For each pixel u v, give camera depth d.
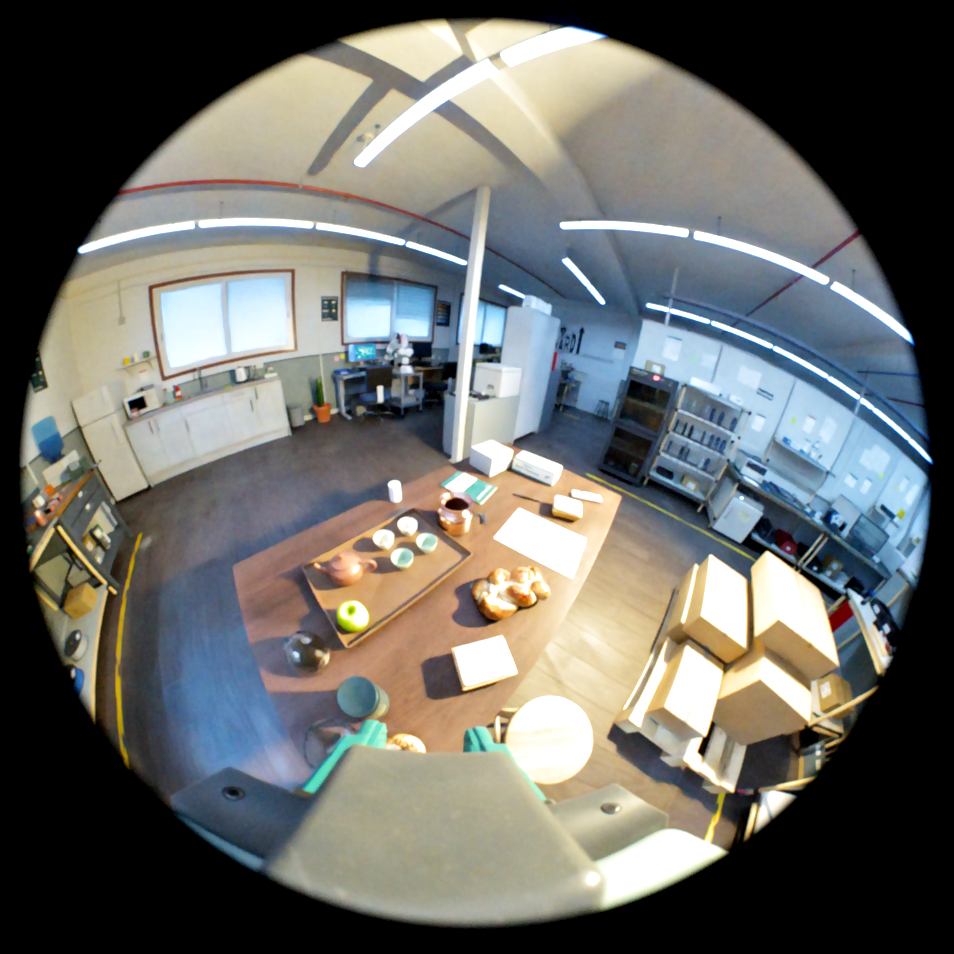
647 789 0.354
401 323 4.083
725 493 1.977
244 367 2.186
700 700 0.513
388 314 3.816
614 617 1.228
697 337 1.915
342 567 0.532
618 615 1.238
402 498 0.932
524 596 0.547
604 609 1.283
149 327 1.016
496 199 1.422
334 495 1.977
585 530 0.873
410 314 4.040
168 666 0.425
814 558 1.138
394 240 2.075
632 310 3.864
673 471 2.685
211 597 0.886
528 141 0.579
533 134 0.517
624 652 1.019
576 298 4.780
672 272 1.862
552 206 1.393
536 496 1.043
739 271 1.079
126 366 0.882
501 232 2.139
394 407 4.201
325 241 2.121
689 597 1.007
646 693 0.703
